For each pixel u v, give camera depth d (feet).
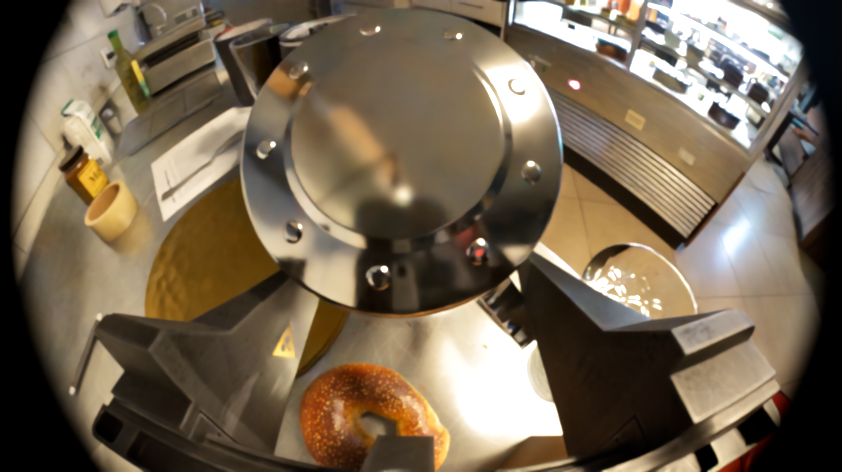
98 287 0.751
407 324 0.770
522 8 4.866
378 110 0.214
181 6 4.136
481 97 0.217
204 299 0.758
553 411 0.593
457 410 0.617
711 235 4.414
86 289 0.733
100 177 1.067
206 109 1.667
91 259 0.839
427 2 5.942
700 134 2.945
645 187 4.258
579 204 5.000
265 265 0.851
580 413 0.203
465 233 0.213
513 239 0.218
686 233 3.828
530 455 0.434
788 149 6.376
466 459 0.531
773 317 2.947
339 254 0.211
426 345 0.732
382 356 0.711
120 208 0.922
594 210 4.906
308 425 0.507
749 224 4.552
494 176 0.212
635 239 4.460
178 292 0.764
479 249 0.212
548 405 0.605
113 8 1.950
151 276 0.792
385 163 0.210
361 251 0.210
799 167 5.169
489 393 0.642
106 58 1.901
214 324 0.199
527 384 0.649
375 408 0.560
